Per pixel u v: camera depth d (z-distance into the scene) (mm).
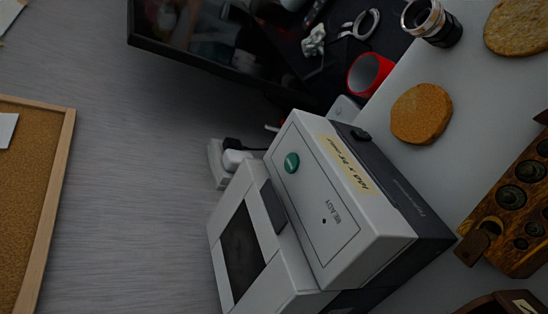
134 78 776
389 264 286
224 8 996
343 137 369
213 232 430
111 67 764
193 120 756
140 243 446
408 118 358
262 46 867
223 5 1021
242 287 405
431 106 338
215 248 416
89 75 697
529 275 255
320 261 286
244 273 422
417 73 373
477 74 316
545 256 241
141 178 538
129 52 866
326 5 859
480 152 302
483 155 299
